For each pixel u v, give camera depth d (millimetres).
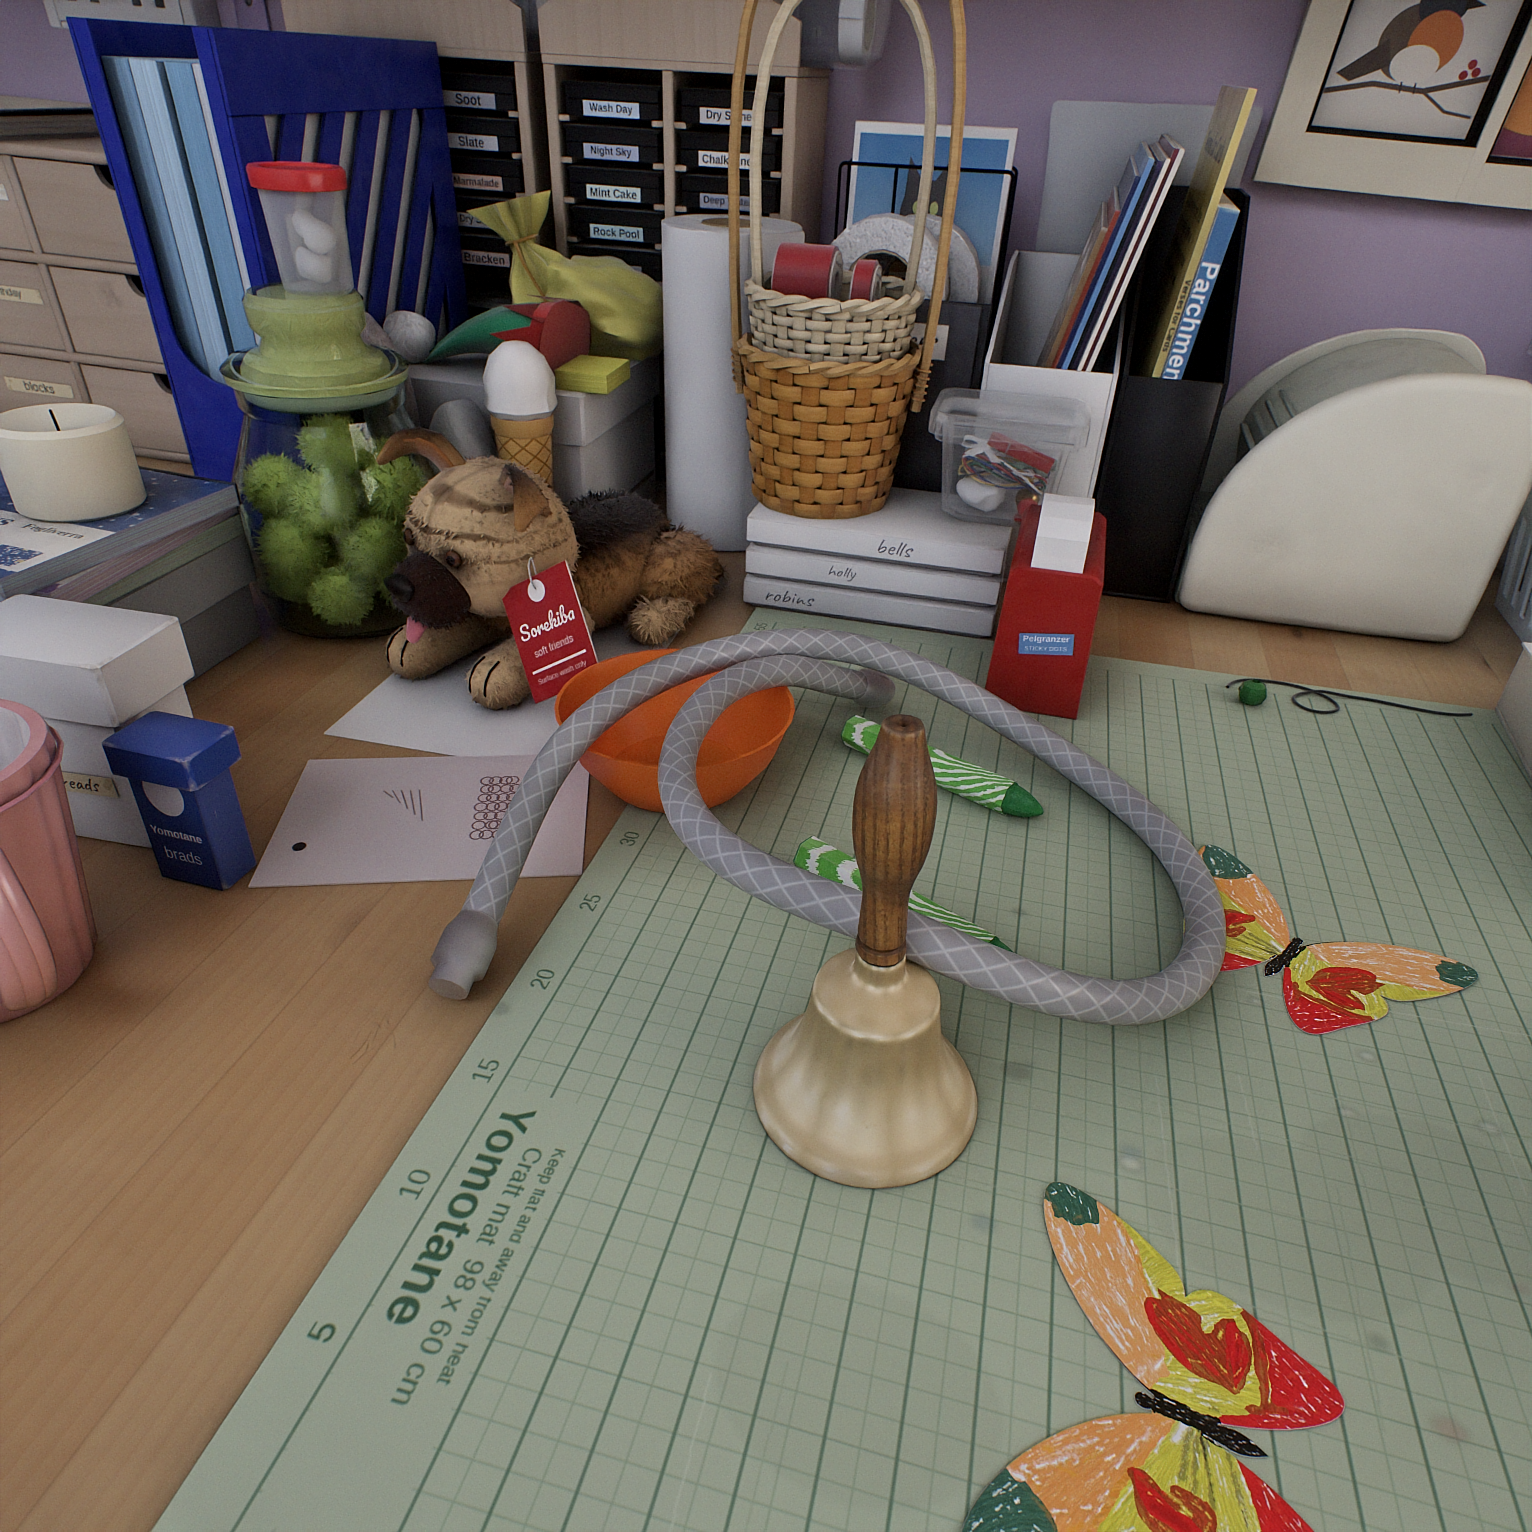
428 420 782
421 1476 290
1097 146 832
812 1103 373
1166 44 807
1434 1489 298
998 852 527
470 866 505
